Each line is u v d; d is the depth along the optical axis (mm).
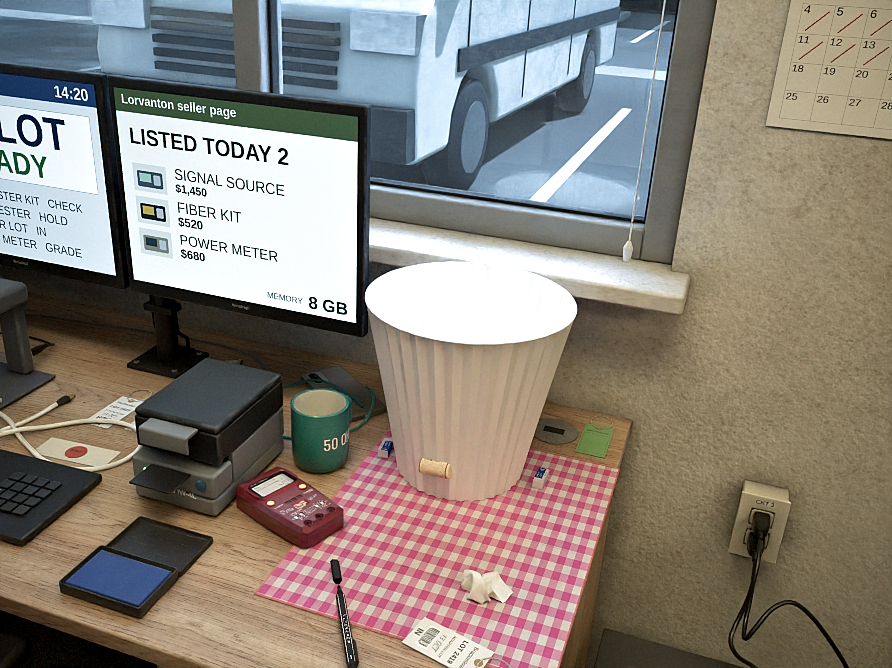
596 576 1418
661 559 1476
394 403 1137
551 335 1058
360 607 974
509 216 1360
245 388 1159
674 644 1534
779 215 1197
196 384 1163
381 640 932
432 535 1098
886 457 1276
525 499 1178
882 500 1303
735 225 1223
